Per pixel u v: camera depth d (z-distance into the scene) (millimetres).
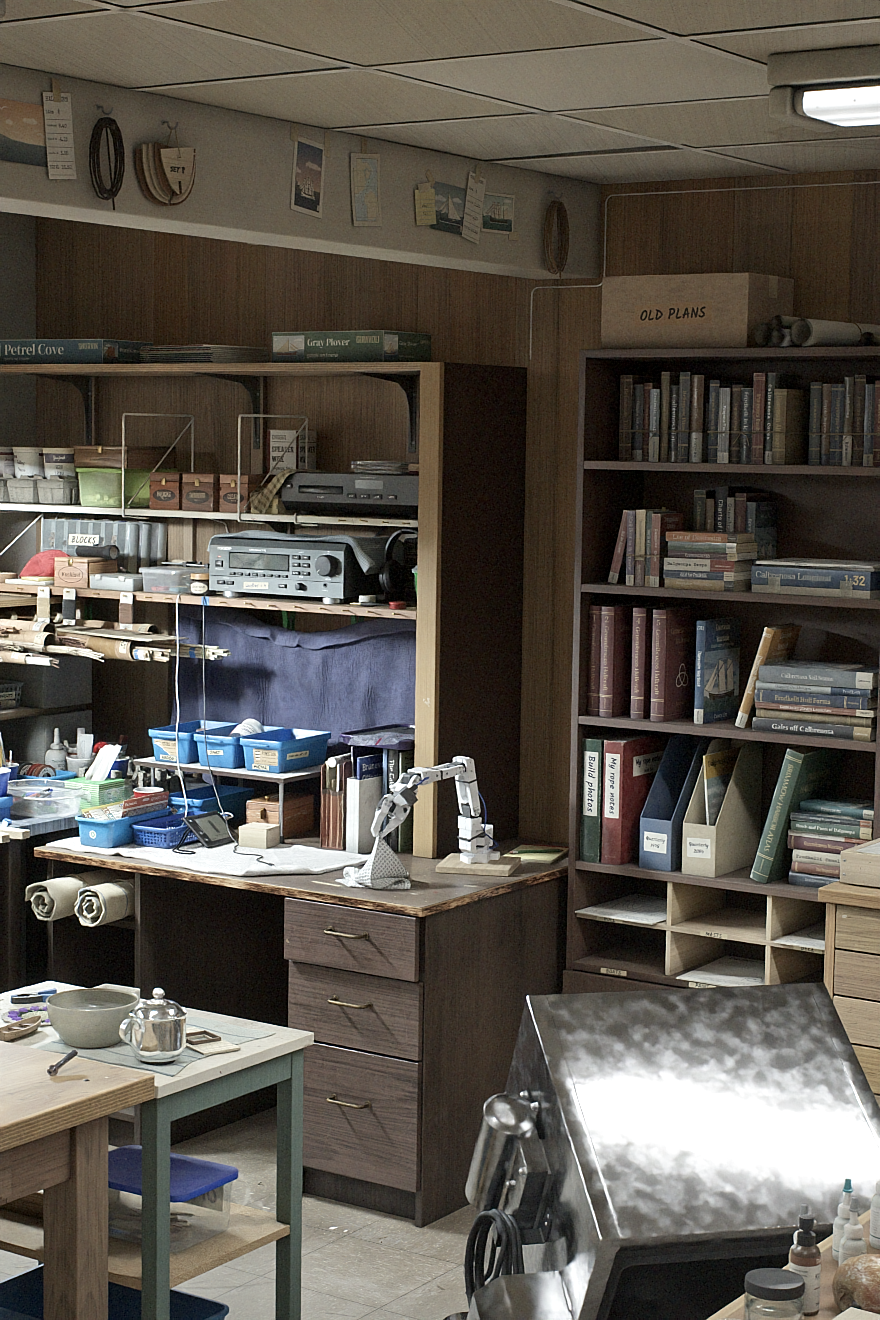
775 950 5218
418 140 4889
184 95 4276
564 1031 3635
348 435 6116
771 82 3712
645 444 5432
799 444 5231
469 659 5663
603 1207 3364
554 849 5661
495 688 5773
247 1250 3701
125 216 4252
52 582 6311
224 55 3826
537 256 5413
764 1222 3385
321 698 6075
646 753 5479
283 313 6218
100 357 6149
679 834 5359
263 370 5766
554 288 5737
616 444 5484
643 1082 3573
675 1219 3366
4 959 5782
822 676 5089
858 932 4651
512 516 5785
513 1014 5388
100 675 6678
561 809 5838
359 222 4808
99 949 5837
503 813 5846
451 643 5591
